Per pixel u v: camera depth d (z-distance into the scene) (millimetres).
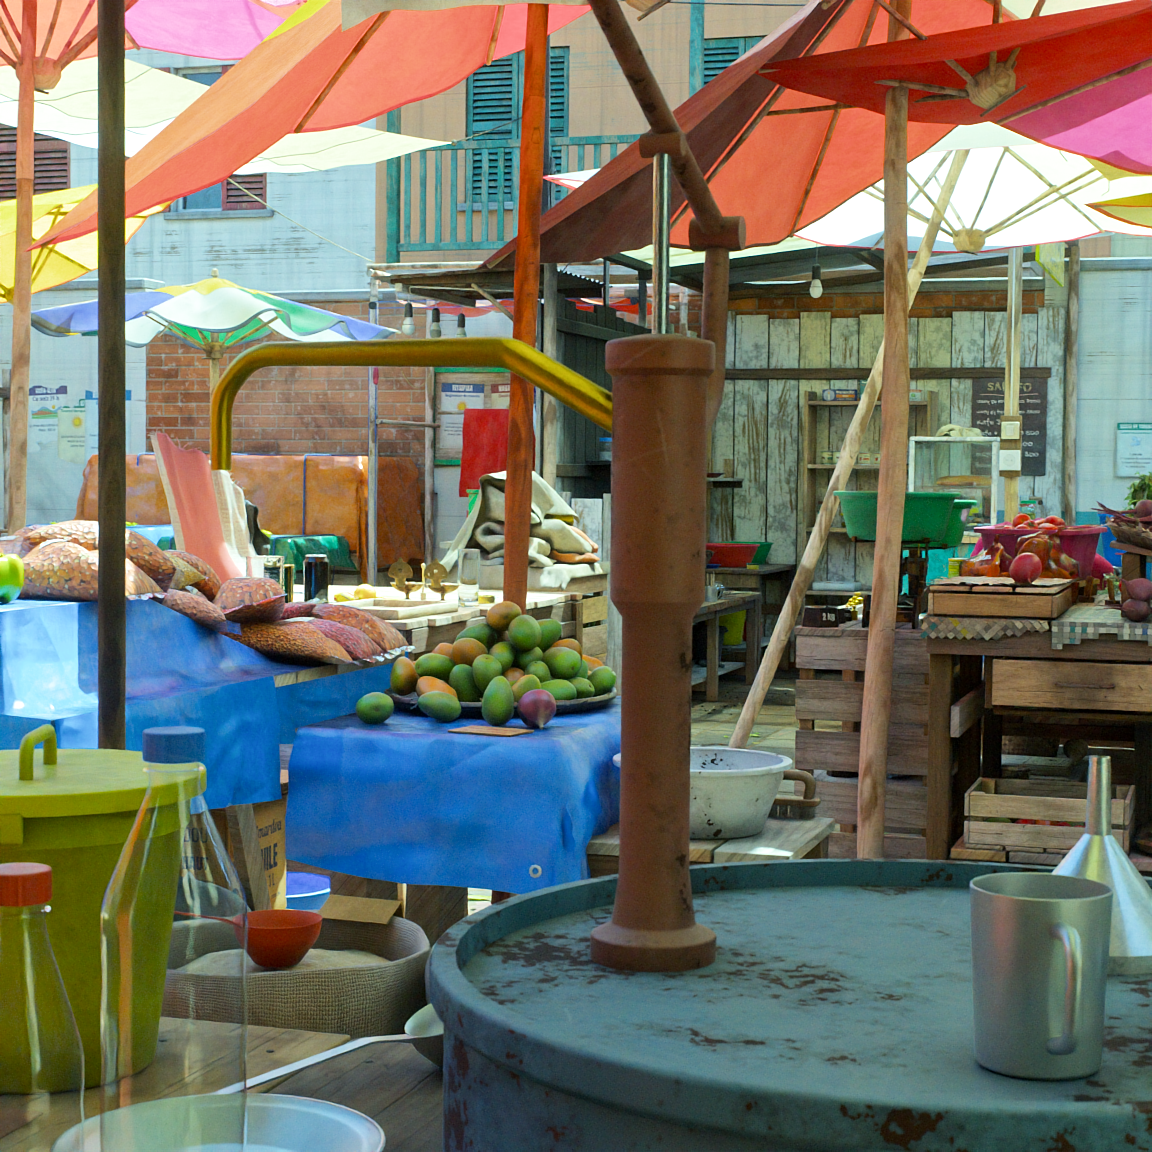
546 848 3367
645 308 11506
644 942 1167
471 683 3781
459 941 1166
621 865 1190
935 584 4777
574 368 10055
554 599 6315
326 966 1962
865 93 5050
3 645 2923
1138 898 1194
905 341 5046
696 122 4543
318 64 4536
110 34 2533
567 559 8392
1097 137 5825
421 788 3430
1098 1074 972
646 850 1177
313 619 3888
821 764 5182
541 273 9895
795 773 3633
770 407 12283
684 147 1176
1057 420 11789
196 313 10551
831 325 12156
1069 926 936
